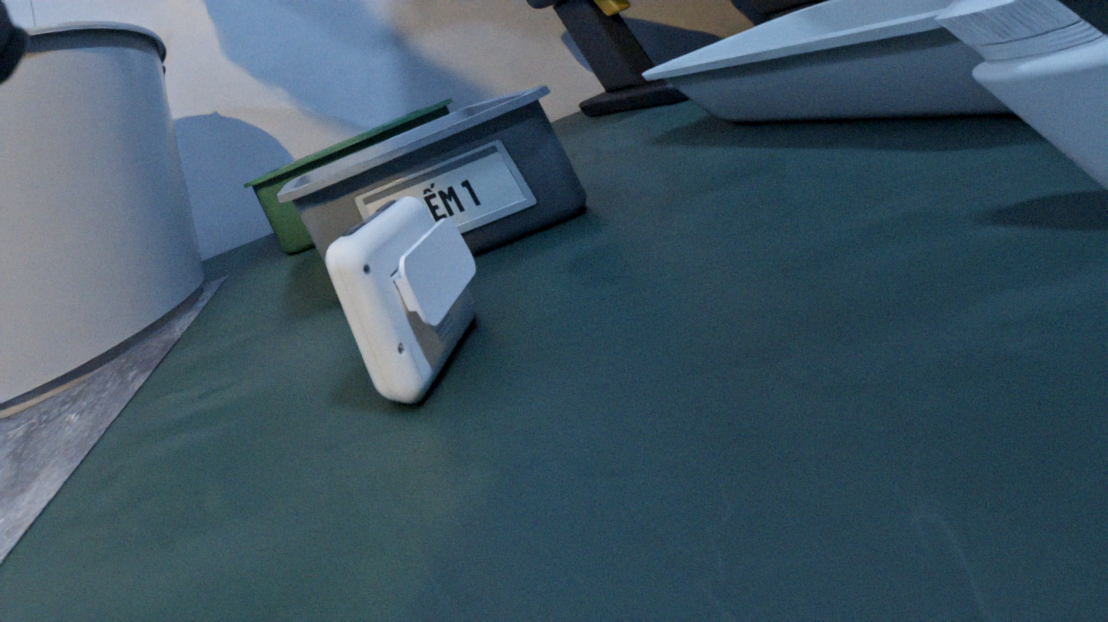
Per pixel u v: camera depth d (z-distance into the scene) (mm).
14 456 189
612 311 121
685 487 71
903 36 143
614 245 157
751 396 81
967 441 62
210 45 631
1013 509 54
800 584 55
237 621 79
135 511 121
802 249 114
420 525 83
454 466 93
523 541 73
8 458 190
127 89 357
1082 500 52
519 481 84
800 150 170
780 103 195
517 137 205
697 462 74
